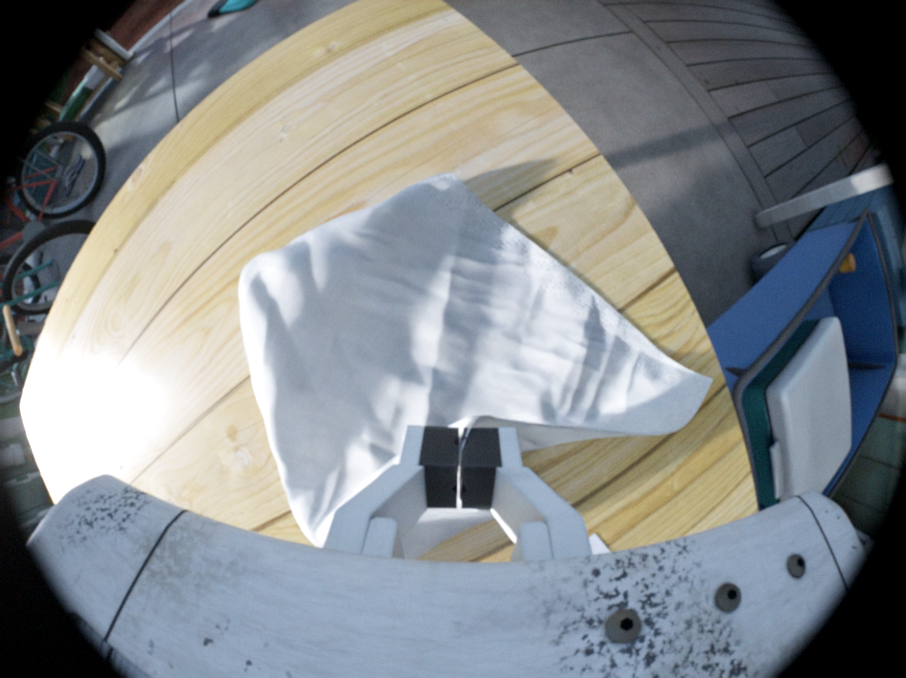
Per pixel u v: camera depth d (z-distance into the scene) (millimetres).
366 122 190
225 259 194
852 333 572
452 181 177
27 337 679
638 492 190
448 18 187
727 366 471
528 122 187
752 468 384
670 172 906
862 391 466
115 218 198
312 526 173
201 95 946
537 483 73
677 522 189
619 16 890
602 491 190
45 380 207
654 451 189
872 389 425
